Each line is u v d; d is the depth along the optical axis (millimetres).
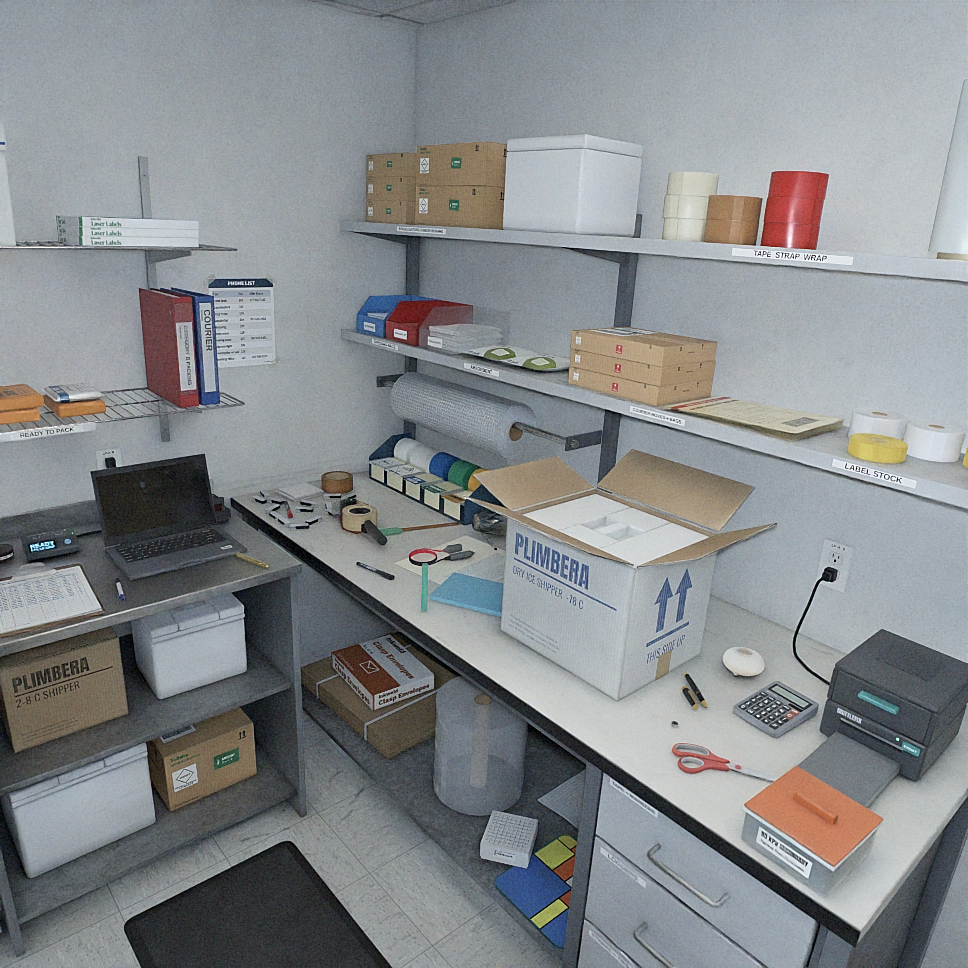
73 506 2194
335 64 2368
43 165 1927
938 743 1346
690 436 1987
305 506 2471
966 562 1530
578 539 1580
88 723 1956
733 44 1703
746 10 1665
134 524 2103
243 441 2523
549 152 1794
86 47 1914
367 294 2683
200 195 2210
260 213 2345
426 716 2512
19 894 1911
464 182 2032
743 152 1735
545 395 2366
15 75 1832
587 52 2011
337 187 2492
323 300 2574
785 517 1822
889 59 1468
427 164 2129
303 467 2706
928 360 1518
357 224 2419
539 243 1839
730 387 1872
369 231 2375
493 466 2618
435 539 2270
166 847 2094
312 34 2293
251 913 2010
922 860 1516
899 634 1660
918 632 1628
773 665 1690
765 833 1146
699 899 1272
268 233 2380
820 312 1668
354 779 2543
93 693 1943
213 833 2176
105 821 2062
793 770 1246
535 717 1495
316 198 2454
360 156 2515
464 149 2009
